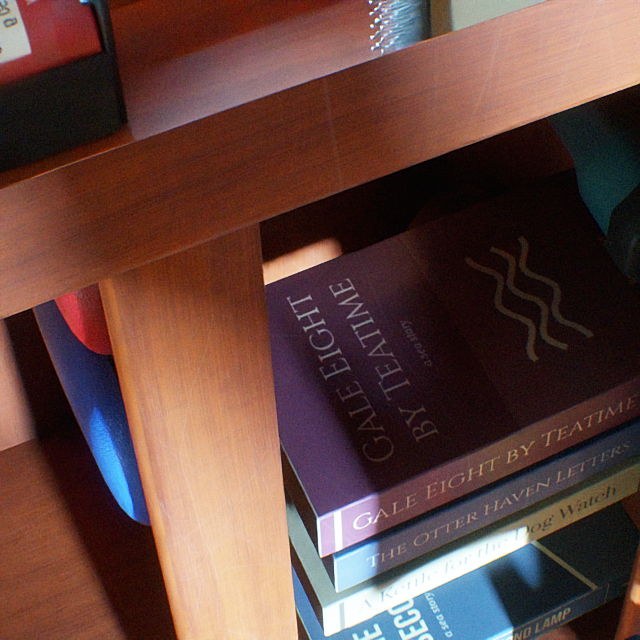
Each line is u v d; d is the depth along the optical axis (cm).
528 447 51.9
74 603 67.9
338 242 75.0
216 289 34.1
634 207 48.6
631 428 54.6
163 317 33.9
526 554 64.5
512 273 56.0
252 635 46.1
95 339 39.0
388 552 52.5
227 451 38.7
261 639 46.5
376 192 73.7
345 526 49.9
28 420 73.4
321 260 75.3
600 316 54.3
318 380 52.8
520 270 56.1
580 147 51.4
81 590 68.3
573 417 51.9
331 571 52.4
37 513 71.4
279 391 52.6
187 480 38.8
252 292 34.8
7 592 68.4
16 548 70.1
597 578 63.5
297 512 56.2
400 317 54.7
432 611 62.8
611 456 55.4
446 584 63.7
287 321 54.8
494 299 55.1
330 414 51.7
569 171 59.7
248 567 43.1
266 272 74.0
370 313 54.9
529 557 64.4
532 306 54.8
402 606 63.1
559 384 52.2
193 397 36.5
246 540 42.1
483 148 69.0
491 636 61.8
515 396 51.9
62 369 44.8
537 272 56.0
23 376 71.0
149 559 69.4
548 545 64.8
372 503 49.6
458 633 62.0
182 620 43.8
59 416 74.3
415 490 50.3
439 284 55.7
